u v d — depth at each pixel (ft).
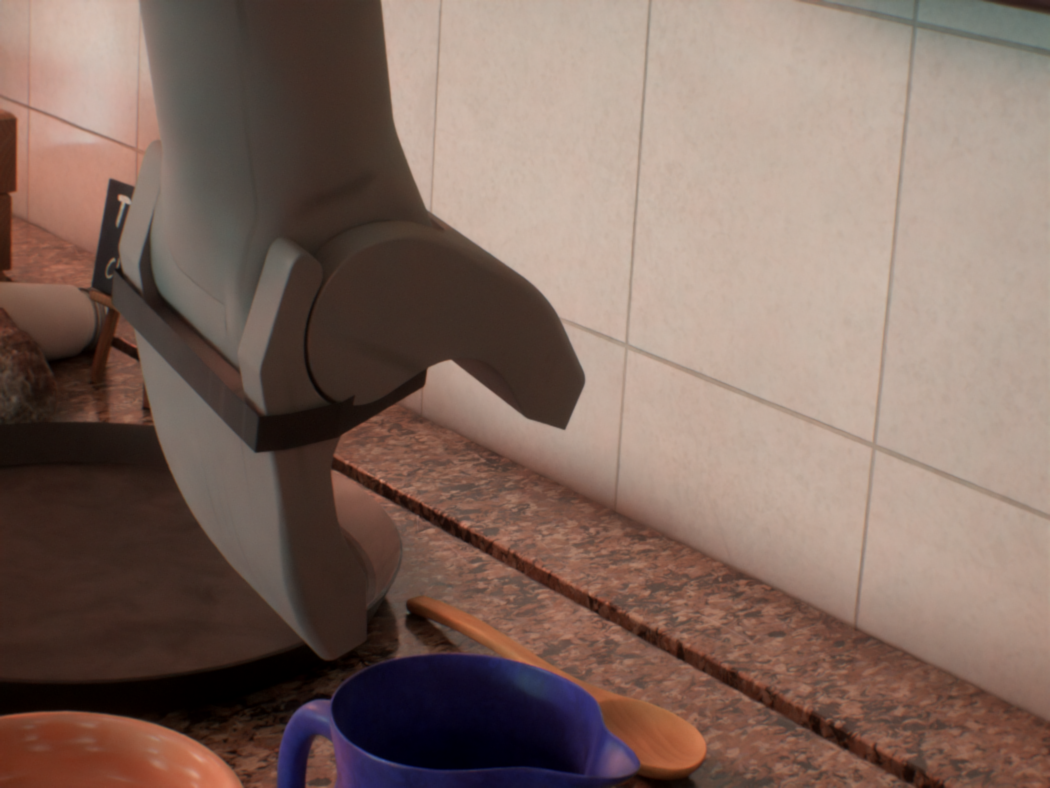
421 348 1.890
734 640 3.632
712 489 3.986
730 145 3.842
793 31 3.686
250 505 1.911
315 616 1.955
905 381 3.580
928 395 3.544
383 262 1.826
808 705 3.406
